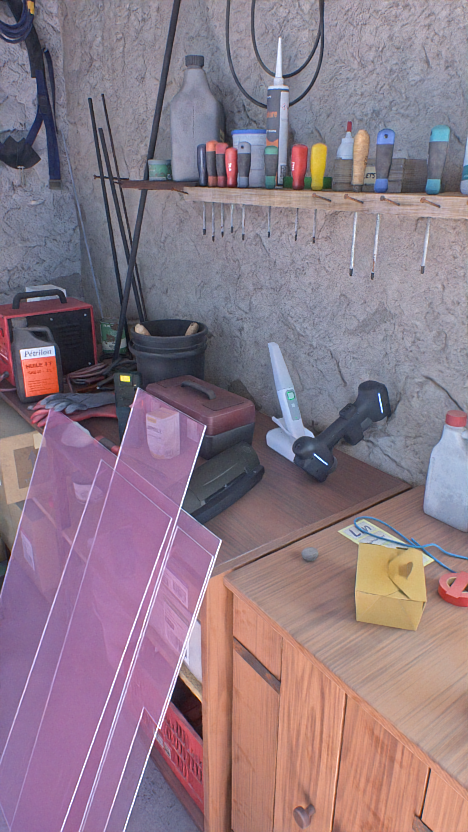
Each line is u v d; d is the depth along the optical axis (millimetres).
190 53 1724
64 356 2017
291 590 989
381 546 999
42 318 1929
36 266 2604
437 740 728
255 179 1447
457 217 909
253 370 1833
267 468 1432
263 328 1750
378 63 1236
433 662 845
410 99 1196
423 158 1203
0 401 2036
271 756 1057
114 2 1992
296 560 1066
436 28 1117
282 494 1316
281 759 1029
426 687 804
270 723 1033
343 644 876
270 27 1453
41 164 2472
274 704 1007
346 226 1405
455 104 1124
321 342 1562
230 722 1215
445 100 1139
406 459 1411
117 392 1489
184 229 1961
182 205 1936
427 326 1281
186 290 2041
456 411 1141
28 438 1801
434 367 1288
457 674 825
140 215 1923
